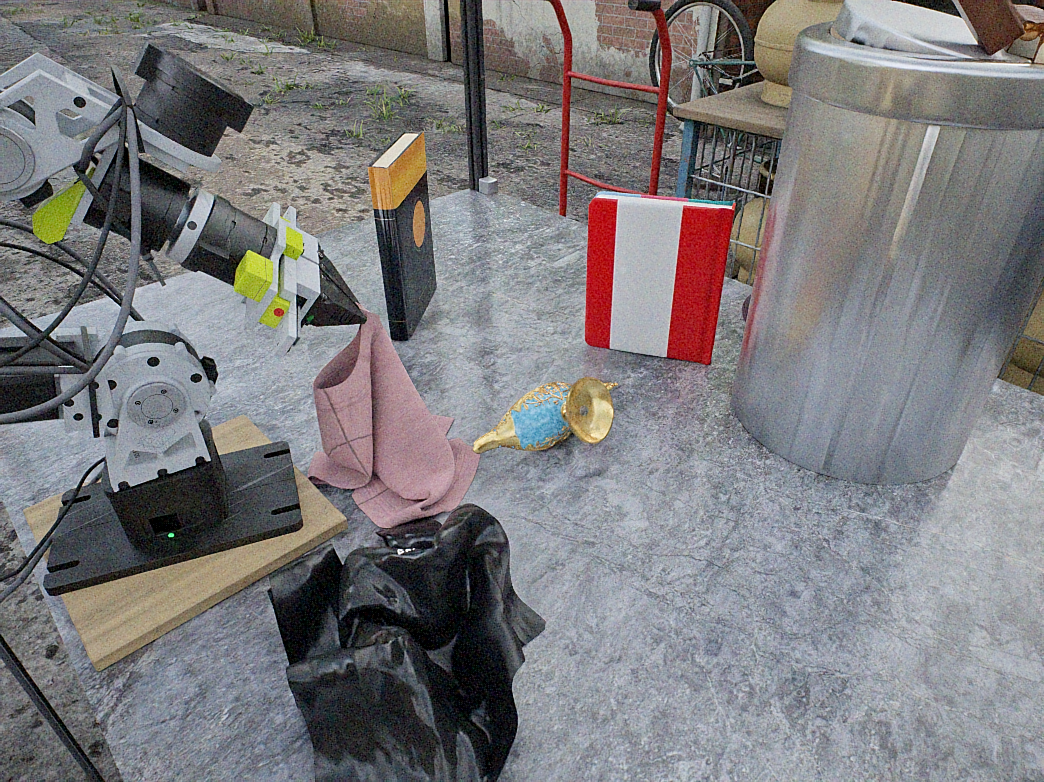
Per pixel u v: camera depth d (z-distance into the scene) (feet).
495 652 1.605
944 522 2.161
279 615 1.724
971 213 1.770
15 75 1.517
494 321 3.226
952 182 1.740
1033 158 1.688
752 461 2.404
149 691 1.713
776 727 1.627
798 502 2.238
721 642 1.816
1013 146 1.670
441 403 2.698
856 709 1.662
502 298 3.414
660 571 2.011
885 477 2.281
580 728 1.629
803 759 1.566
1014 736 1.604
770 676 1.735
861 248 1.927
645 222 2.644
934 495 2.260
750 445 2.475
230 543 2.016
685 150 5.293
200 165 1.605
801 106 1.985
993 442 2.479
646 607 1.908
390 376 2.118
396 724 1.517
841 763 1.558
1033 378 4.194
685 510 2.212
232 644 1.821
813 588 1.957
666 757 1.572
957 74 1.604
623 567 2.024
